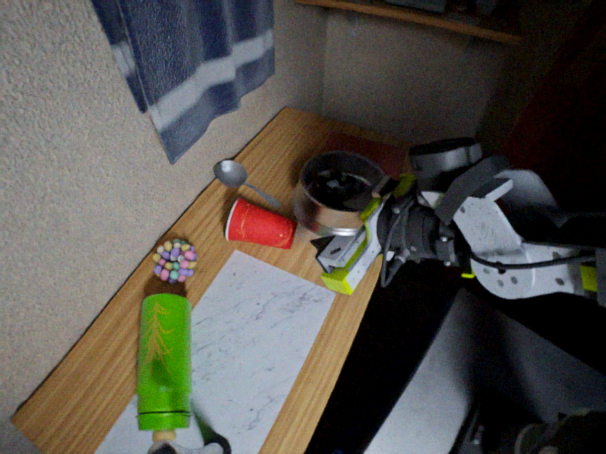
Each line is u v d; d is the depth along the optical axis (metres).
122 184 0.453
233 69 0.427
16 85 0.269
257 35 0.452
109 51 0.344
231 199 0.630
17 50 0.261
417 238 0.290
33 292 0.359
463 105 0.932
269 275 0.520
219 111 0.460
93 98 0.351
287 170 0.684
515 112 0.860
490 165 0.222
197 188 0.648
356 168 0.641
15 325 0.348
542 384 0.382
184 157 0.572
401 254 0.301
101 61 0.340
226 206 0.618
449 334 0.437
